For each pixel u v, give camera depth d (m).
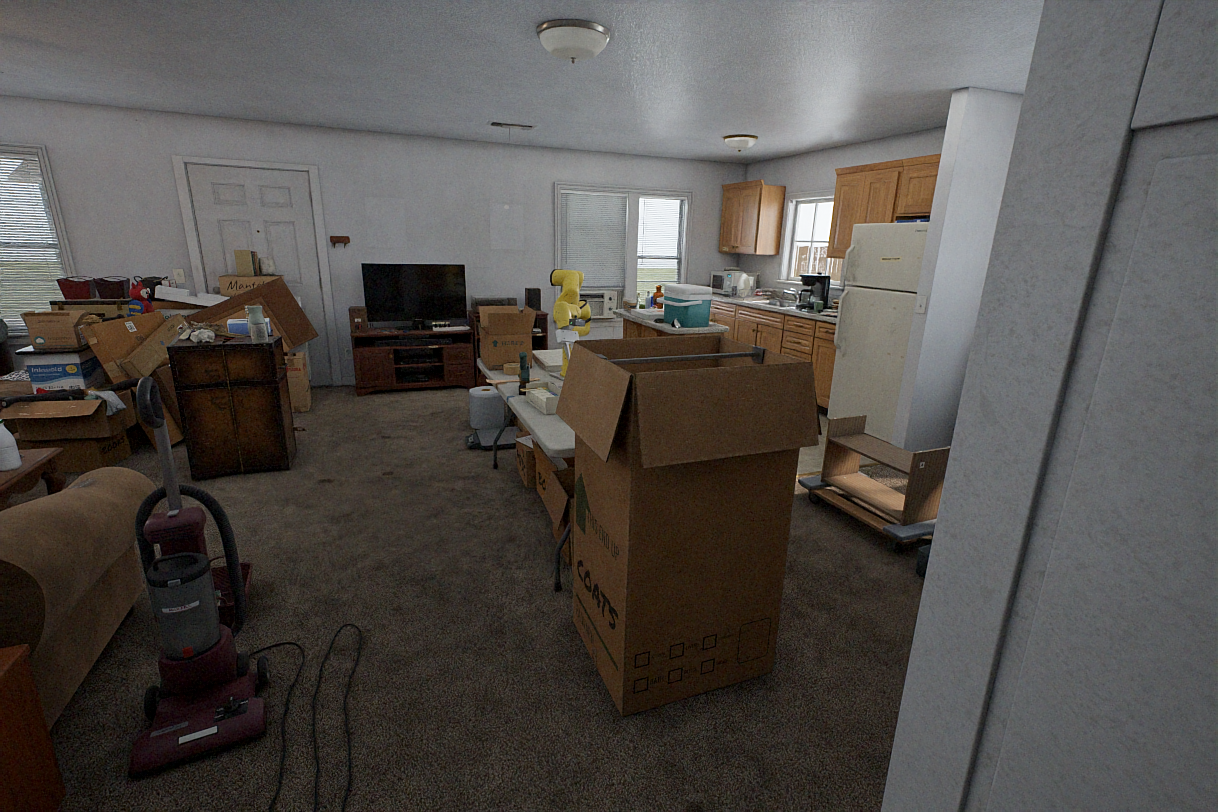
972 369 0.511
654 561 1.777
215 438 3.572
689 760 1.759
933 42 2.716
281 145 5.213
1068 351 0.431
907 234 4.045
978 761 0.534
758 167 6.759
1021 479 0.471
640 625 1.824
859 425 3.454
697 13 2.423
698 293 4.177
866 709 1.970
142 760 1.657
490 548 2.906
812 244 6.149
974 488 0.515
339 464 3.913
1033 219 0.452
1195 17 0.354
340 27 2.717
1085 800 0.439
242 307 4.927
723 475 1.787
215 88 3.997
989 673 0.511
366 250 5.684
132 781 1.659
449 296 5.854
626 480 1.695
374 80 3.631
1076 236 0.422
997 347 0.487
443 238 5.915
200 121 4.964
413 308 5.757
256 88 3.950
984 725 0.525
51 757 1.515
